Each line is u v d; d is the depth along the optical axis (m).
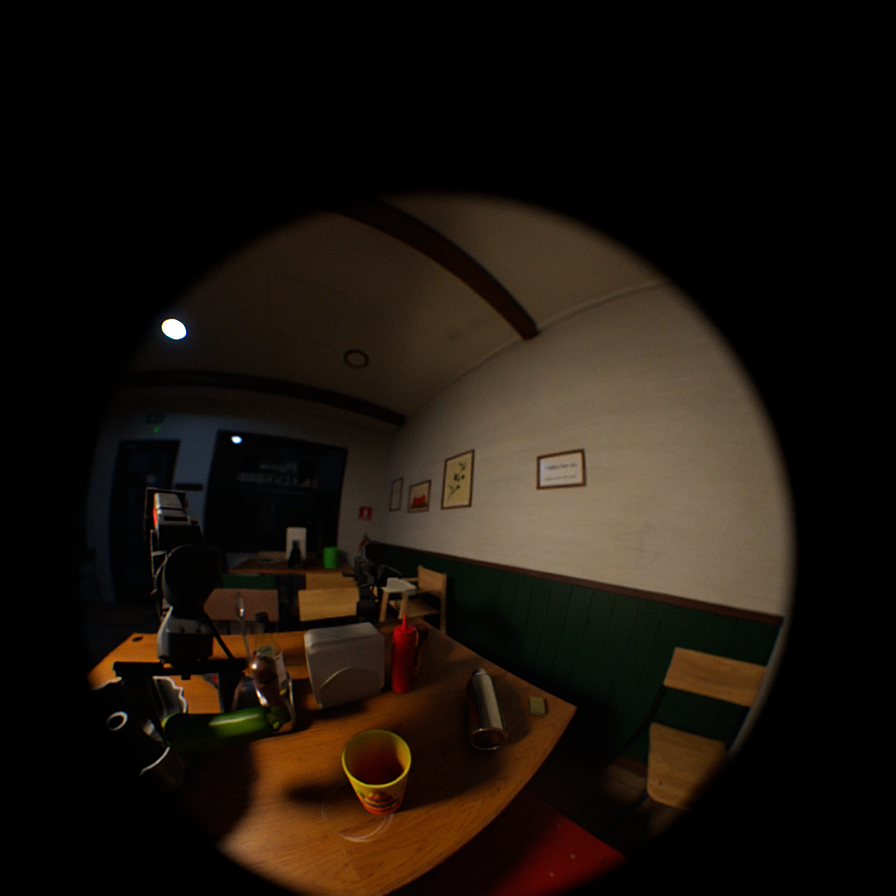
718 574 0.341
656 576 0.578
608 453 0.735
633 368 0.508
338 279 0.548
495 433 1.334
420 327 1.052
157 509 0.144
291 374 1.429
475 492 1.515
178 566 0.110
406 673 0.413
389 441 3.035
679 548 0.493
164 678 0.139
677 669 0.386
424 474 2.120
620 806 0.269
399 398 2.085
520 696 0.413
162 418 0.950
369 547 0.571
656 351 0.370
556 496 0.997
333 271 0.478
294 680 0.382
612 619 0.725
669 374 0.369
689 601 0.434
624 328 0.445
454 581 1.680
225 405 1.507
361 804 0.149
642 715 0.495
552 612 0.995
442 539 1.842
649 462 0.575
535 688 0.438
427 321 0.989
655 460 0.549
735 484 0.253
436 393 1.905
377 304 0.811
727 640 0.265
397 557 2.574
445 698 0.412
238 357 0.946
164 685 0.135
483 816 0.141
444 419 1.842
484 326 0.985
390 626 0.790
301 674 0.410
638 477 0.629
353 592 1.113
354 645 0.364
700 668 0.313
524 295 0.639
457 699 0.410
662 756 0.234
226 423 1.589
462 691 0.440
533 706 0.360
